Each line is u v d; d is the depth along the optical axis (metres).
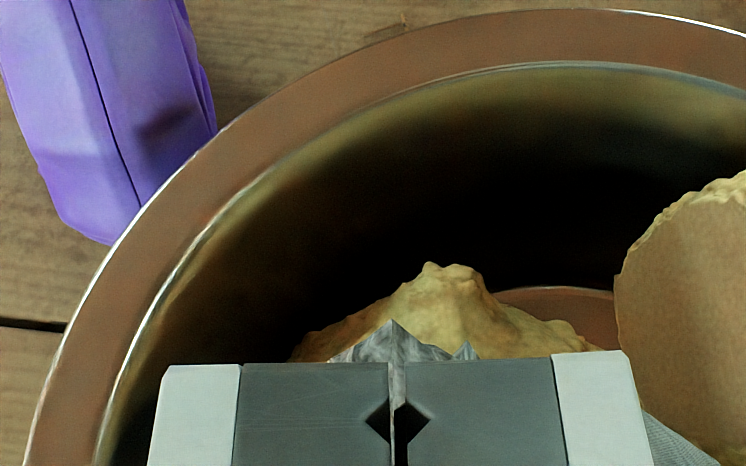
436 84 0.333
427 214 0.367
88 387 0.306
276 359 0.367
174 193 0.323
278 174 0.327
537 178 0.365
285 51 0.430
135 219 0.321
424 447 0.096
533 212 0.376
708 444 0.319
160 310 0.316
